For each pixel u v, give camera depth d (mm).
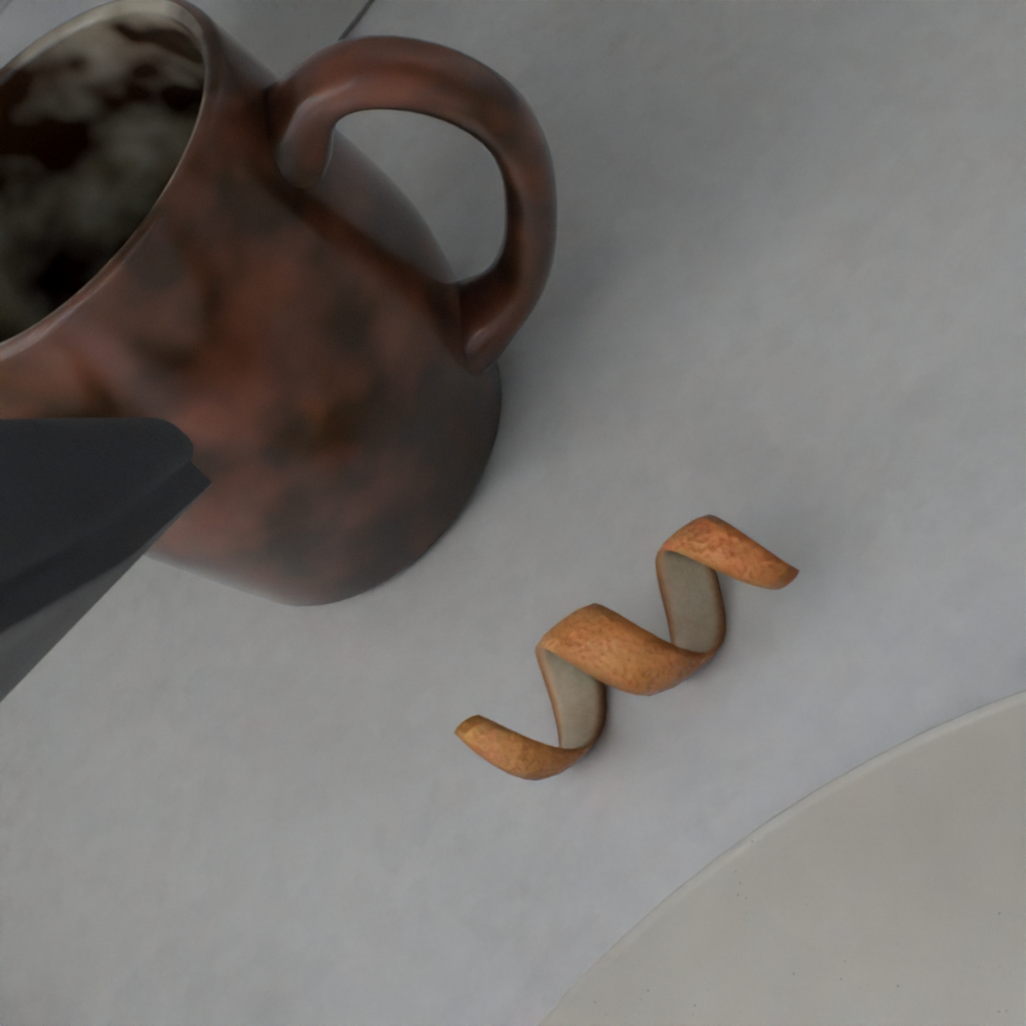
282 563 379
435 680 380
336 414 358
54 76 382
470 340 384
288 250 344
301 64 344
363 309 357
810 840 296
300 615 408
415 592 394
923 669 326
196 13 351
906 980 281
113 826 407
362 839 371
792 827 299
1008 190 364
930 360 355
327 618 403
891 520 343
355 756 382
